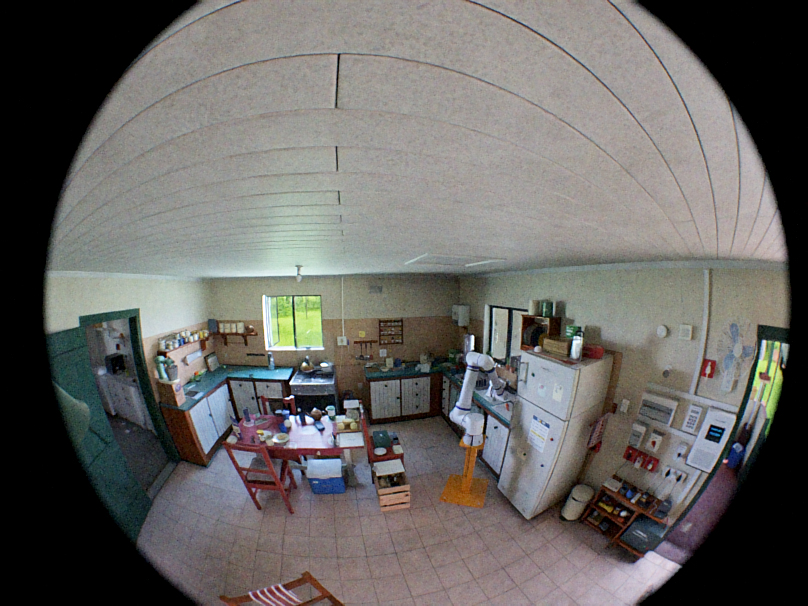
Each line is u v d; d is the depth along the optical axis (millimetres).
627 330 1381
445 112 250
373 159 386
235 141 236
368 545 1248
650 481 774
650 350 1145
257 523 1146
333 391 3164
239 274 2692
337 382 3838
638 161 235
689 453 526
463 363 3726
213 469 1615
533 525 1329
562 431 1330
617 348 1470
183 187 298
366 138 314
